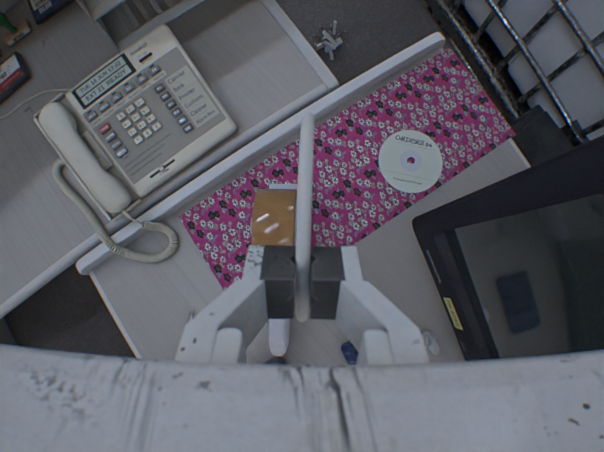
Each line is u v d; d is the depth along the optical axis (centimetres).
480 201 29.5
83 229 54.8
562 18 83.7
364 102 59.0
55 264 54.4
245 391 5.4
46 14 57.7
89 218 53.4
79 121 48.6
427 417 5.1
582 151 16.8
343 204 57.3
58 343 125.4
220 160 56.9
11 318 126.6
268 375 5.8
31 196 55.6
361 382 5.6
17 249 54.7
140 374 5.6
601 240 19.0
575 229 20.9
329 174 57.8
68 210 55.2
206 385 5.5
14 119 57.2
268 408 5.2
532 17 93.2
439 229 40.9
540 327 28.3
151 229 53.9
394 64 56.6
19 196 55.6
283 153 58.3
